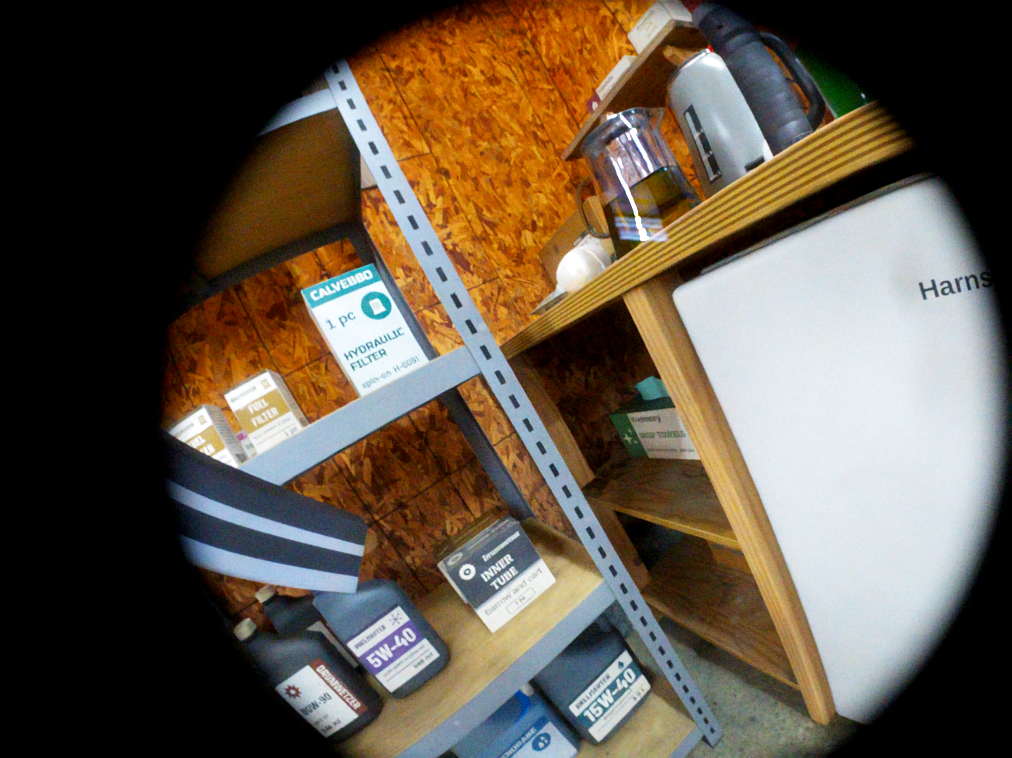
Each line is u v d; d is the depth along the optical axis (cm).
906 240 21.5
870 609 39.8
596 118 90.4
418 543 91.2
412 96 94.9
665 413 79.4
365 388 47.6
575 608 53.5
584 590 56.0
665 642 61.0
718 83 43.6
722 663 83.7
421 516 92.1
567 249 95.0
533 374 90.9
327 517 6.2
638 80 80.0
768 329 33.4
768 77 25.6
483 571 56.2
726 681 78.9
